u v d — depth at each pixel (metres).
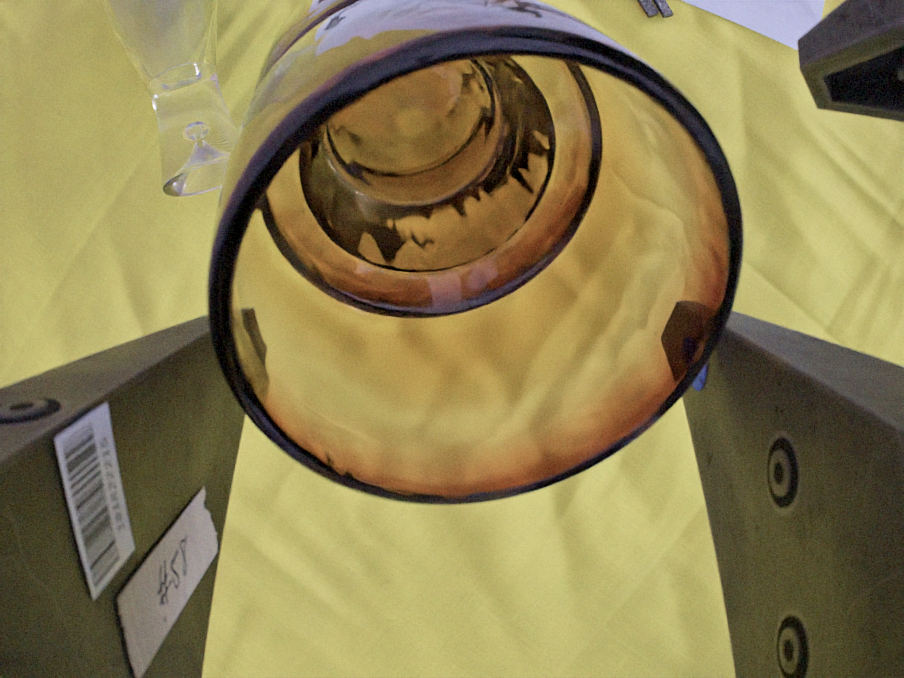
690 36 0.298
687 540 0.292
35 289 0.312
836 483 0.062
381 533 0.299
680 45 0.298
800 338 0.086
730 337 0.092
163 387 0.081
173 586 0.079
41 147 0.314
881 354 0.289
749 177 0.295
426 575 0.297
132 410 0.072
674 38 0.298
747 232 0.294
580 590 0.294
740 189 0.295
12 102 0.316
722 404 0.095
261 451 0.303
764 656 0.075
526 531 0.296
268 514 0.302
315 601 0.300
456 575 0.297
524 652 0.294
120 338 0.308
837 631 0.058
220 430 0.101
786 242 0.293
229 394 0.106
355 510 0.300
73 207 0.312
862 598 0.054
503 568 0.296
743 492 0.086
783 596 0.072
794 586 0.069
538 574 0.295
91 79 0.314
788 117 0.295
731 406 0.092
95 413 0.063
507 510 0.296
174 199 0.309
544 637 0.294
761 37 0.296
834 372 0.069
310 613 0.300
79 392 0.066
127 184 0.310
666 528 0.292
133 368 0.076
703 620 0.290
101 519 0.063
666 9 0.295
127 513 0.069
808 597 0.065
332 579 0.300
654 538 0.293
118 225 0.310
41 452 0.053
